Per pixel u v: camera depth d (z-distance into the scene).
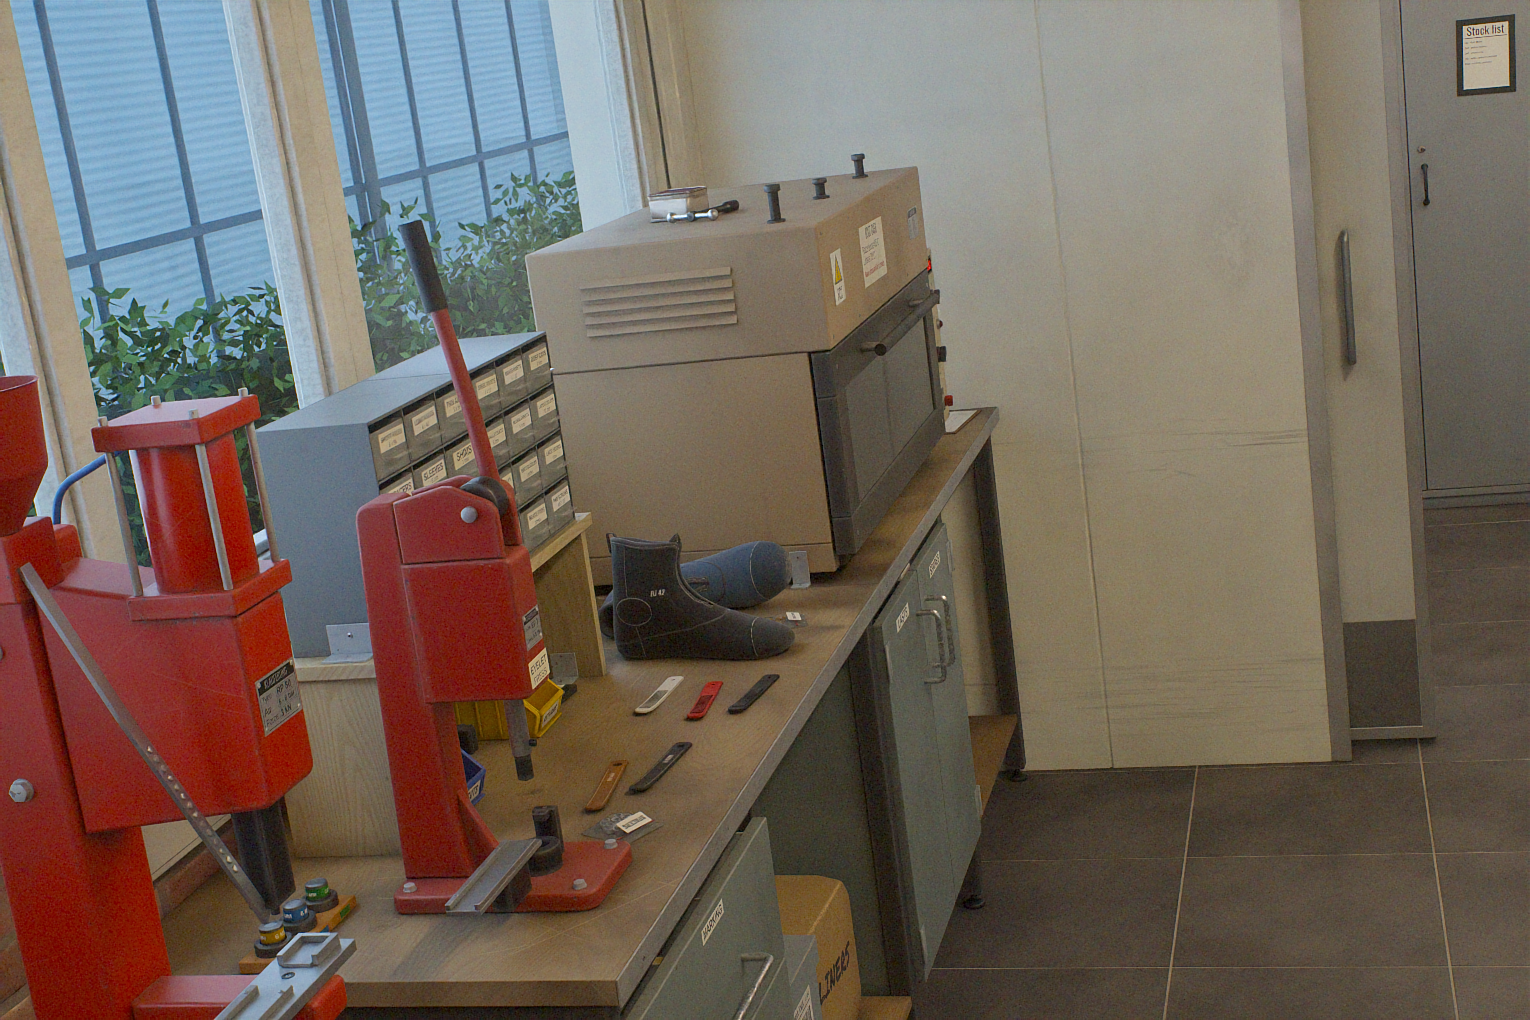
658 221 3.706
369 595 2.316
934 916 3.711
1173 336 4.626
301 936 1.963
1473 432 6.643
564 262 3.436
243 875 1.833
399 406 2.517
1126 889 4.269
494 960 2.209
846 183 3.995
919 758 3.676
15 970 2.184
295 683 1.860
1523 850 4.210
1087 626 4.849
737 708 2.884
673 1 4.660
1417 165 6.476
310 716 2.518
